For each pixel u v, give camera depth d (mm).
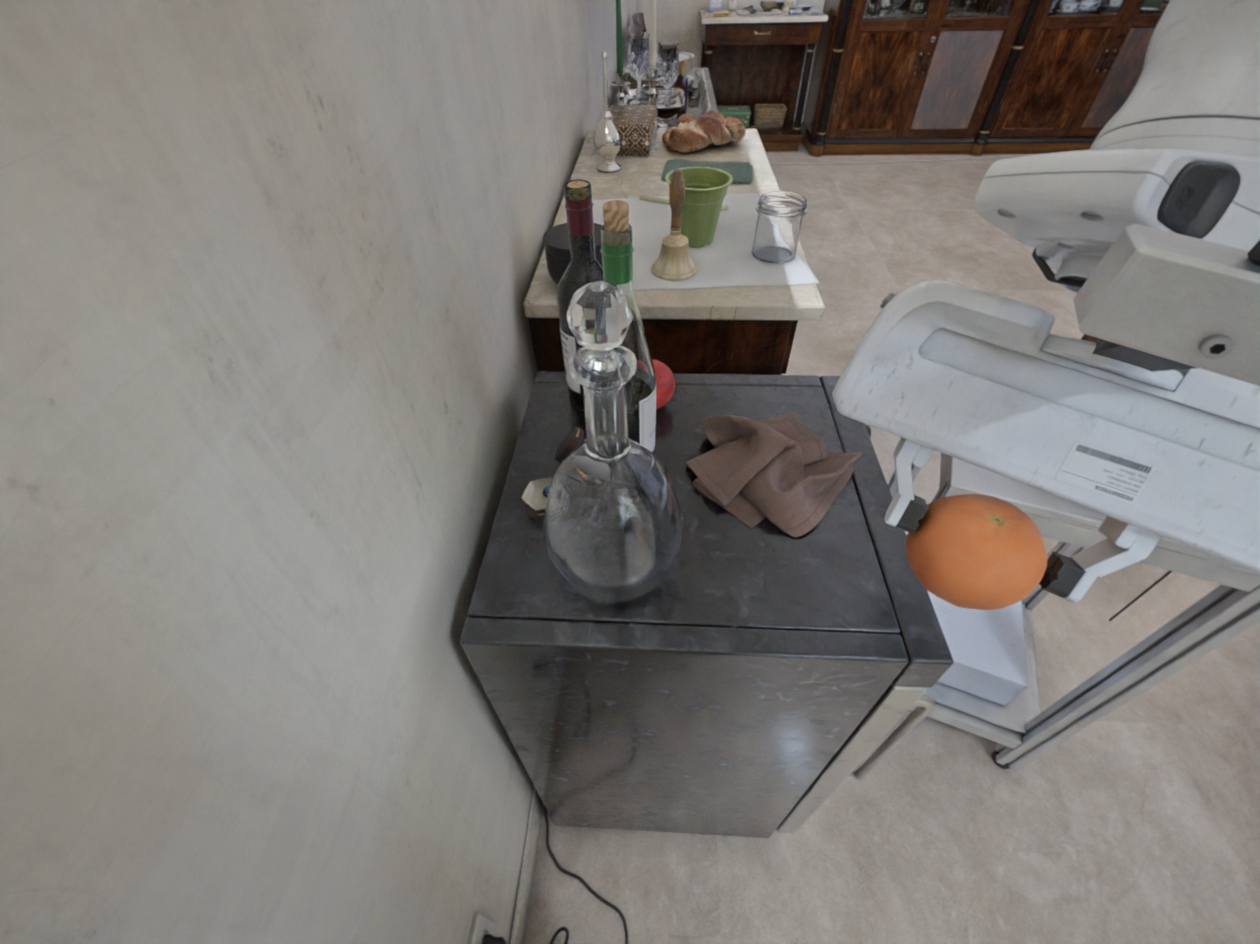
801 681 561
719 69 4210
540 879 1085
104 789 238
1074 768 1203
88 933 233
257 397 323
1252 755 1214
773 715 631
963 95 3879
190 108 273
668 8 3995
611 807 986
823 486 651
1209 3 200
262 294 325
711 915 1041
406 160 502
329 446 395
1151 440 236
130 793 250
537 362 992
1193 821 1130
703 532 628
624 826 1092
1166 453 235
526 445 737
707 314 882
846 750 702
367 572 452
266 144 325
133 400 247
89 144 225
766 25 3715
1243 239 192
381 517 473
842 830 1132
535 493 646
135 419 248
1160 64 217
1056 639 1413
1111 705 933
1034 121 3968
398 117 485
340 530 412
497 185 779
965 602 278
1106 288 149
